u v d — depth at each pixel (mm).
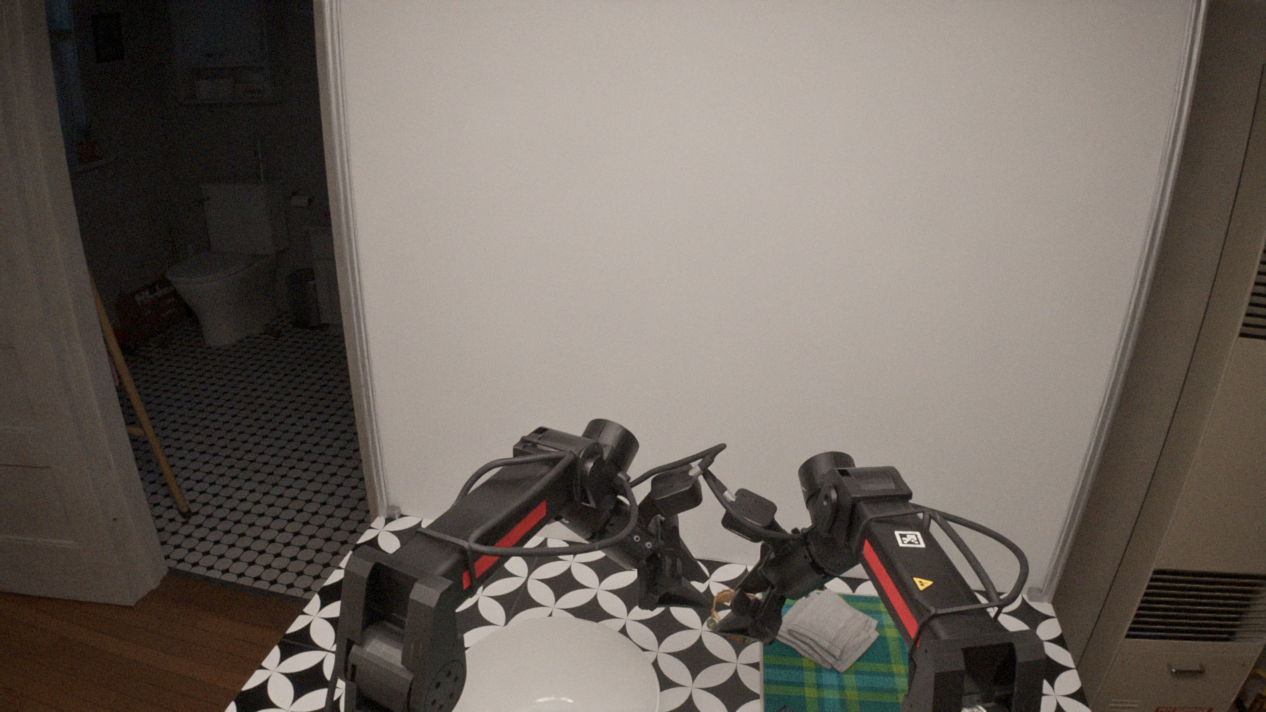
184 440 2966
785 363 1132
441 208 1136
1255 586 1408
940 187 993
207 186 3850
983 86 933
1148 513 1429
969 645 486
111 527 1980
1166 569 1385
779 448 1188
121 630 1990
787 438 1179
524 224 1122
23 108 1567
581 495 730
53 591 2046
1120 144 923
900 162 991
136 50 3639
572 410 1230
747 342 1130
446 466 1321
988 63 921
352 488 2728
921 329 1073
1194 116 1168
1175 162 899
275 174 3999
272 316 4178
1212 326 1261
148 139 3836
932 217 1010
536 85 1040
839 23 938
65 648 1895
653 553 809
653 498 775
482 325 1200
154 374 3501
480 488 655
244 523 2499
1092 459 1077
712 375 1161
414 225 1155
